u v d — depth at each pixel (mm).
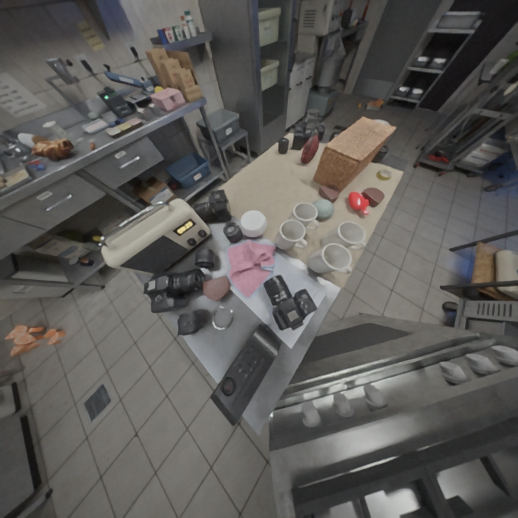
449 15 1703
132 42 970
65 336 1156
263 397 282
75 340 1138
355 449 243
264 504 724
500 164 1649
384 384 372
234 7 979
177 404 927
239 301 370
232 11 1002
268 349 259
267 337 276
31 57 755
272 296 315
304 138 635
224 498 741
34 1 688
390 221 1484
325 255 405
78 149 808
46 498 762
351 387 389
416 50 2001
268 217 489
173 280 336
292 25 1217
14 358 1101
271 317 348
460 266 1227
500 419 247
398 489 229
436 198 1590
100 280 1371
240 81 1352
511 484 223
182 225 340
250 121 1632
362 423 259
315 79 2148
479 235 1351
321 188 498
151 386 978
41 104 850
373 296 1162
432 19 1941
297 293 325
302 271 397
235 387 239
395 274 1232
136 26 949
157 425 886
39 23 723
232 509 723
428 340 473
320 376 428
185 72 920
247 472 778
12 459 775
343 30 1982
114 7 853
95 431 887
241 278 396
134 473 798
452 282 1171
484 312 852
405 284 1188
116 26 894
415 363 403
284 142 608
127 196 1428
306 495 217
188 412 907
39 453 854
